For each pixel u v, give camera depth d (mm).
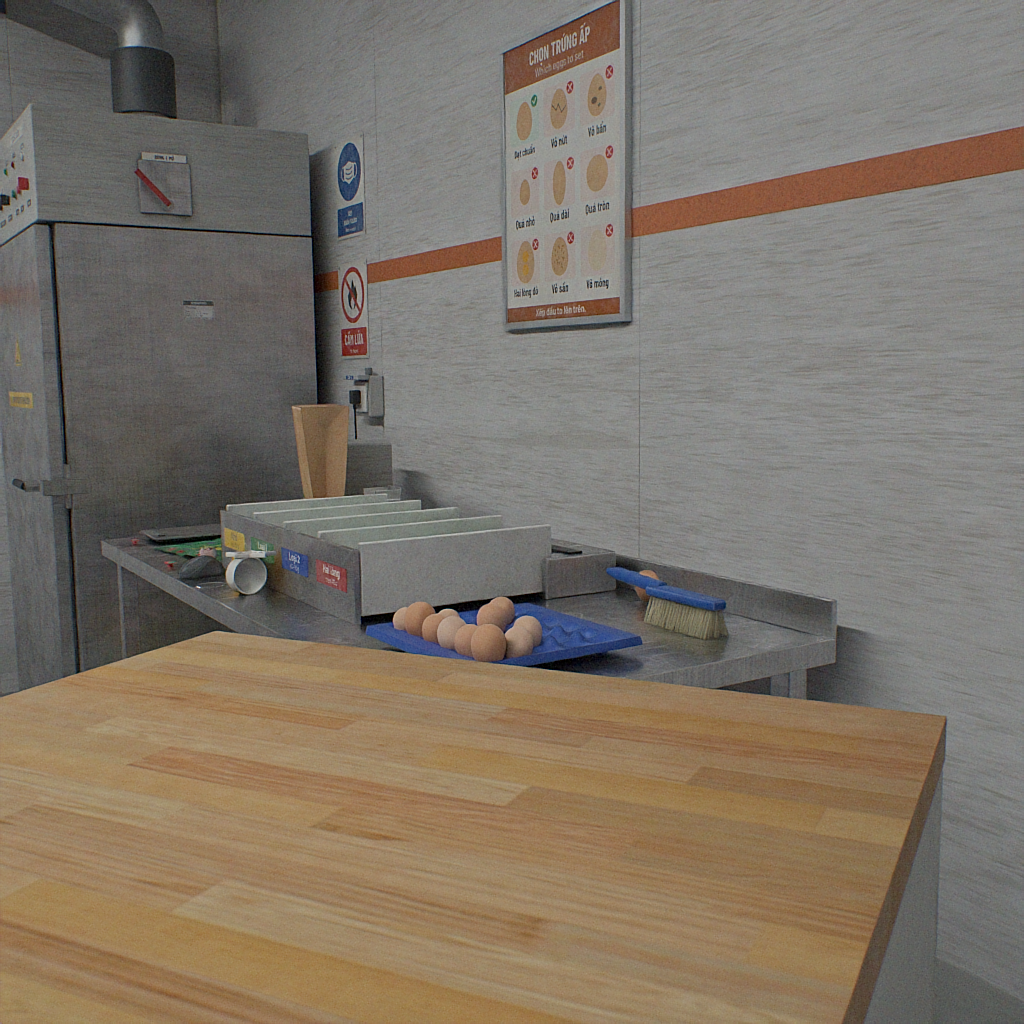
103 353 3032
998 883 1584
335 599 1901
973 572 1580
